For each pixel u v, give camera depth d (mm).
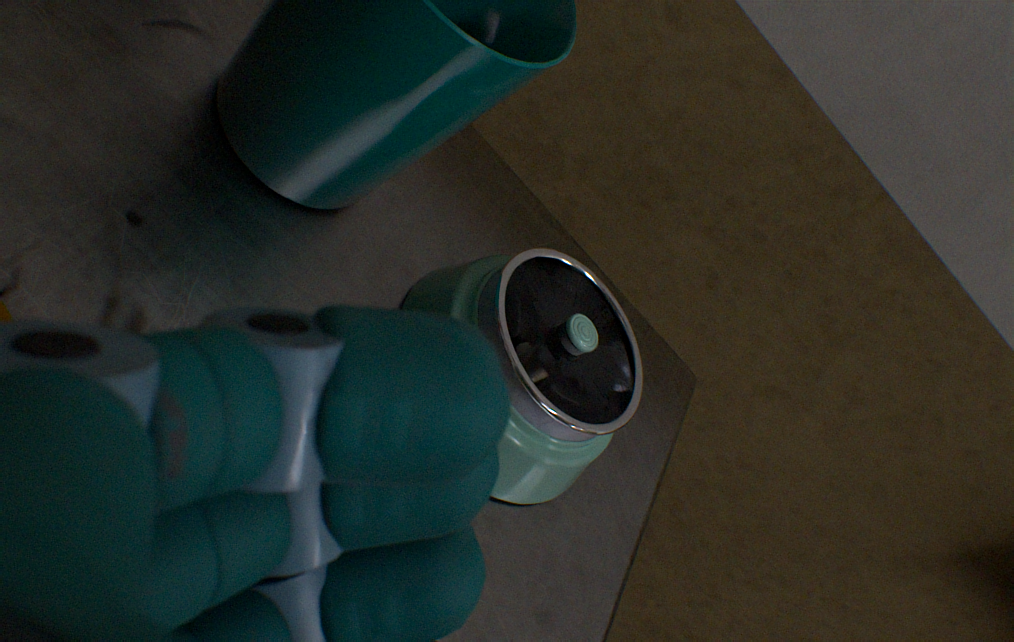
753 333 388
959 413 374
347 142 230
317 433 99
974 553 409
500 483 252
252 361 93
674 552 477
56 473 60
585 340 252
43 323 87
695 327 396
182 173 235
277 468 98
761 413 409
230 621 125
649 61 340
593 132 363
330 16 209
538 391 238
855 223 345
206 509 109
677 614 503
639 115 353
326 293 248
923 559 421
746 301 380
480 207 303
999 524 396
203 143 243
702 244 373
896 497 407
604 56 345
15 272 197
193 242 228
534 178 384
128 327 209
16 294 196
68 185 213
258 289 235
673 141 353
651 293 395
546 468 251
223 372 90
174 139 237
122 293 211
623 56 342
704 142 349
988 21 293
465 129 314
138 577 62
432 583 136
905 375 373
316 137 230
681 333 401
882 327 365
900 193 333
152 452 77
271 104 231
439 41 201
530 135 374
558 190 383
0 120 209
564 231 327
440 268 275
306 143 233
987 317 347
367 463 102
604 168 370
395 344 102
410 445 102
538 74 219
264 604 128
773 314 379
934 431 382
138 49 241
